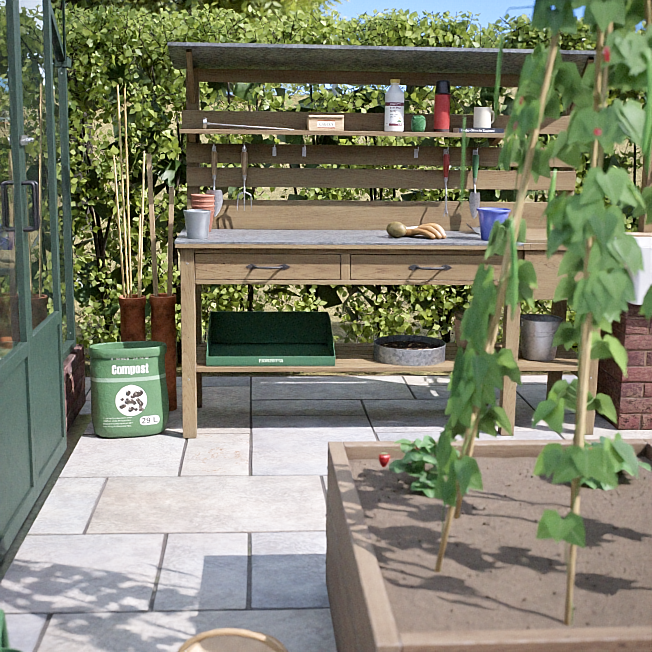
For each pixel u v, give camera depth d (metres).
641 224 5.026
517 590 2.109
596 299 1.917
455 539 2.376
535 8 2.034
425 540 2.374
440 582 2.144
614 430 4.666
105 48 5.345
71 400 4.612
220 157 4.699
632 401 4.642
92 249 6.027
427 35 5.428
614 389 4.711
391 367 4.467
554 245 1.953
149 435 4.482
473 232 4.782
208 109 5.385
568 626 1.967
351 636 2.233
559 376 5.044
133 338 4.747
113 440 4.414
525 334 4.625
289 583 3.053
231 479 3.946
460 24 5.416
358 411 4.926
